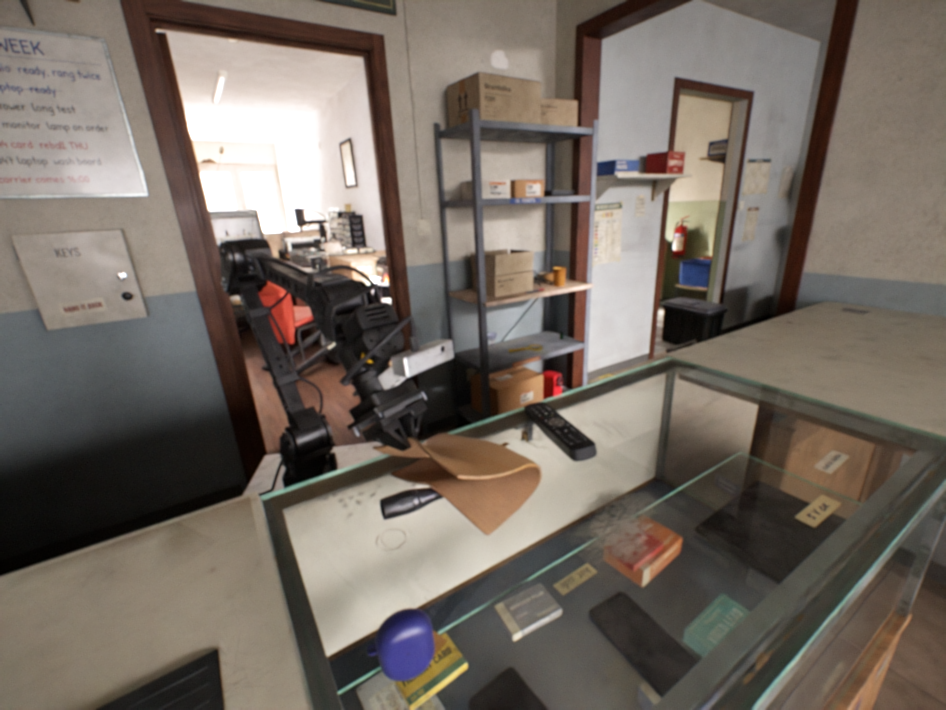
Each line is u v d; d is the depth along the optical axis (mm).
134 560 537
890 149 1426
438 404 2718
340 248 4764
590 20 2261
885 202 1463
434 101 2212
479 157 1997
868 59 1424
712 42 3207
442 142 2291
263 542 558
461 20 2179
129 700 377
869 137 1462
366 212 4985
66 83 1500
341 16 1896
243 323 5703
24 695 389
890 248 1477
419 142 2225
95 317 1645
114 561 537
